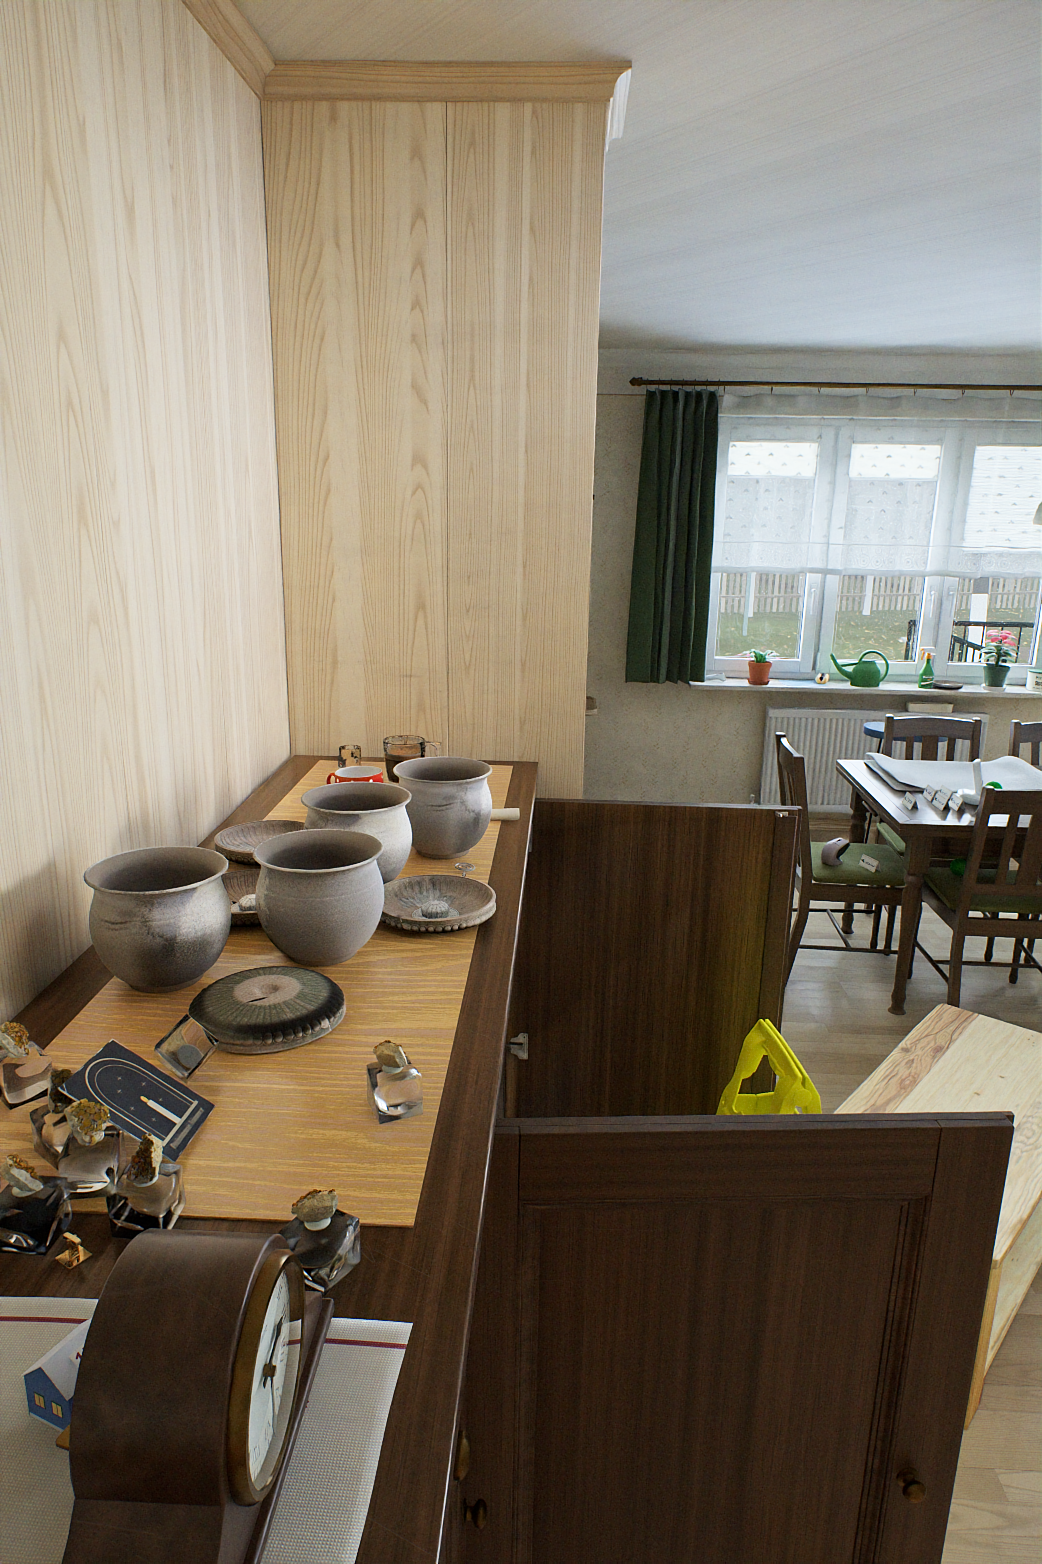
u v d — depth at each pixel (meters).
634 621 5.525
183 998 1.126
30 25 1.083
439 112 1.851
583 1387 1.099
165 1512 0.484
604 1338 1.083
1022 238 2.925
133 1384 0.483
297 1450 0.601
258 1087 0.961
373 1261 0.750
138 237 1.362
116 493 1.318
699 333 4.720
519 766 2.121
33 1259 0.746
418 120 1.856
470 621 2.099
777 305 4.002
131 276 1.344
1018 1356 2.317
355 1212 0.797
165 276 1.455
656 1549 1.168
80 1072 0.858
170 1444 0.478
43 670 1.147
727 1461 1.138
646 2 1.570
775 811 2.054
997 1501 1.980
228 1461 0.485
